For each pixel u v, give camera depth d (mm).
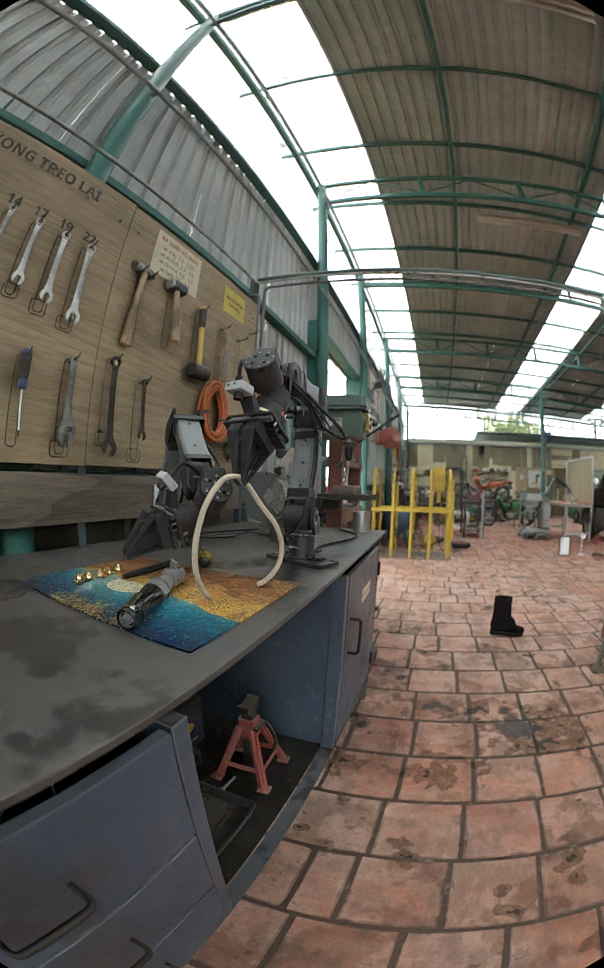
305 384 801
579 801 547
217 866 327
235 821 640
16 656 279
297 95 1897
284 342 2840
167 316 1190
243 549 1085
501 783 804
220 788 769
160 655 366
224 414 1541
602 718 949
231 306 1595
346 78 1593
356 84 1666
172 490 671
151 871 203
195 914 231
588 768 688
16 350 650
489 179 2516
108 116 763
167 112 1069
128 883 165
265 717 1121
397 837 658
